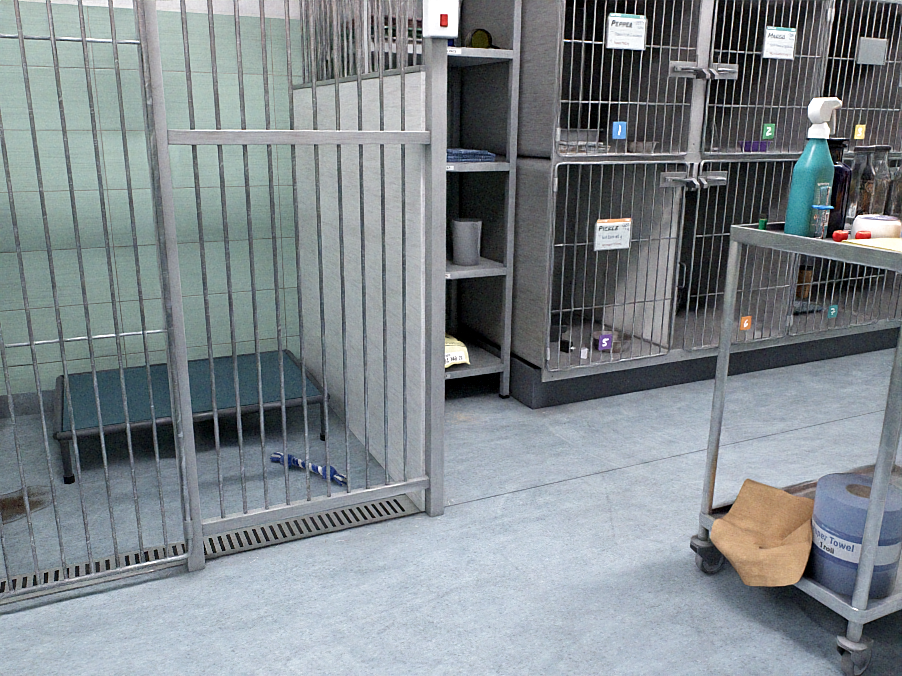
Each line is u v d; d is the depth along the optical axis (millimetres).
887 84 3352
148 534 1963
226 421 2687
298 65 2827
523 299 2831
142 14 1466
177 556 1772
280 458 2343
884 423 1332
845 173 1550
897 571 1581
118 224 2698
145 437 2545
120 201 2682
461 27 3040
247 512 1854
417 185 1880
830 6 2896
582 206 3455
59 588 1736
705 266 3627
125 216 2701
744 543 1647
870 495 1376
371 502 2144
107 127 2608
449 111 3127
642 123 3017
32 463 2346
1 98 2457
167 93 2661
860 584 1410
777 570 1569
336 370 2711
